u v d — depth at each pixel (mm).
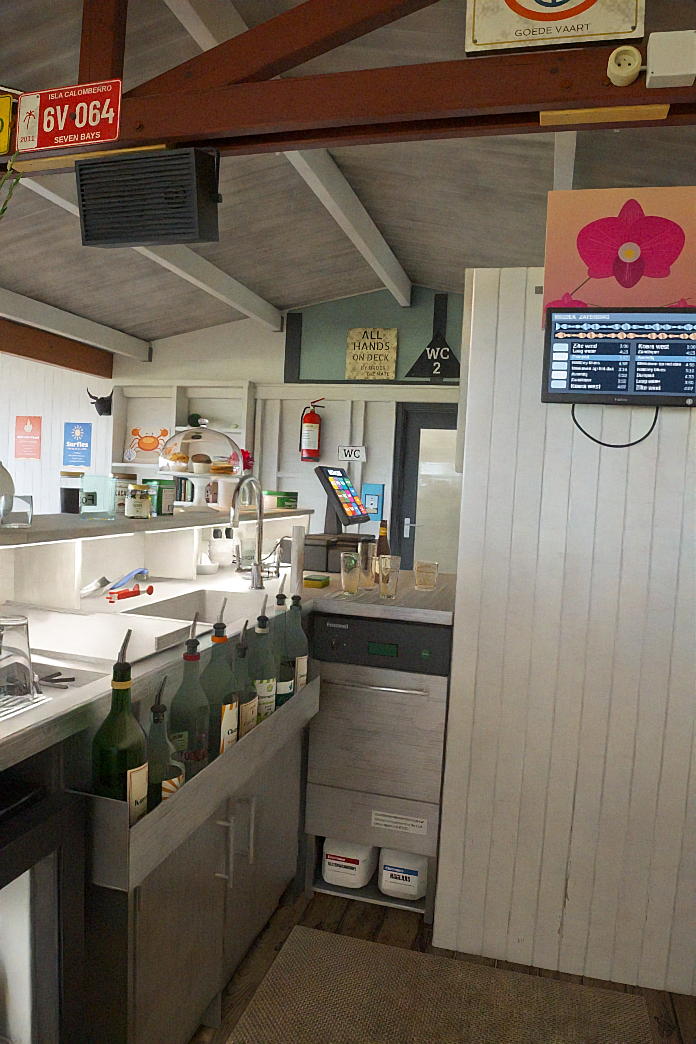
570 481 1860
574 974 1905
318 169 3170
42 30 2253
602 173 2856
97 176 1583
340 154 3313
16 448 6496
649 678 1822
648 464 1802
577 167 2874
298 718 1728
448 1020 1710
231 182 3550
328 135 1556
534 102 1352
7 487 1628
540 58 1342
